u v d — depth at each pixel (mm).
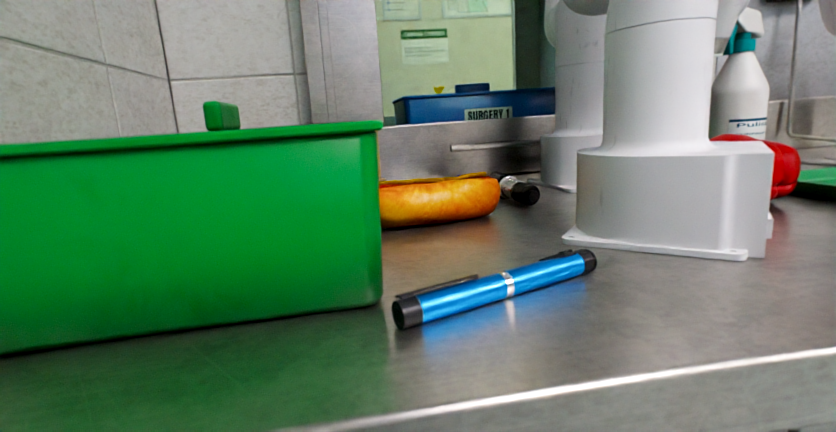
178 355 241
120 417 192
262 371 219
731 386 203
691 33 338
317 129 249
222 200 253
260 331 263
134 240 250
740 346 213
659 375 197
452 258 373
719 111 755
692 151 348
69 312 252
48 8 443
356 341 243
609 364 205
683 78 344
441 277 331
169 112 723
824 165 701
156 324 262
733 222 329
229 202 254
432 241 427
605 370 201
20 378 230
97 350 254
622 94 367
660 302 265
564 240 389
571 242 384
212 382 213
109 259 250
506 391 191
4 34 382
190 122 751
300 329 262
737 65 739
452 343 234
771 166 311
